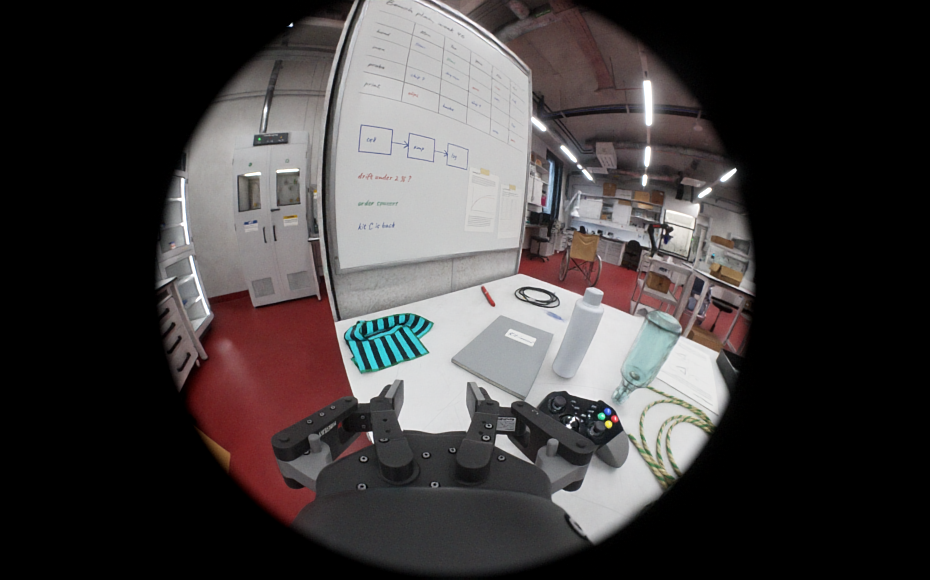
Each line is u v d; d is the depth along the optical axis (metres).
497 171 0.602
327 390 0.890
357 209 0.375
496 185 0.619
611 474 0.109
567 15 0.516
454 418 0.219
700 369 0.200
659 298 1.278
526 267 3.905
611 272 4.180
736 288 0.493
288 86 1.154
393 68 0.282
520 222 0.776
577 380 0.274
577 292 2.677
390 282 0.502
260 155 1.107
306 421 0.056
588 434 0.149
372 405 0.087
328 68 1.347
